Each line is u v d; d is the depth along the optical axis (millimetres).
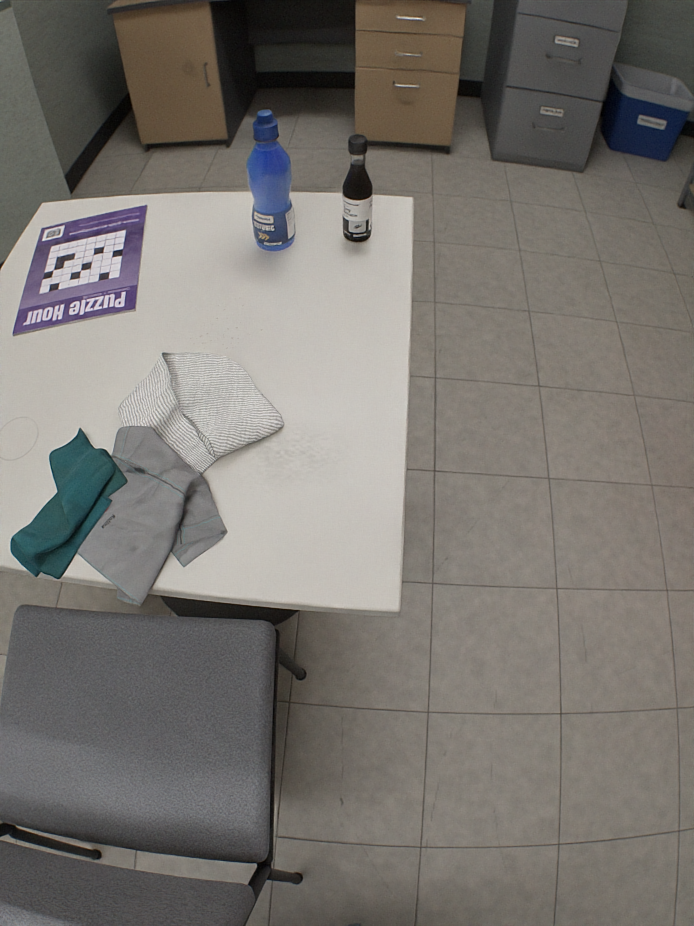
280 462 724
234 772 770
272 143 778
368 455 730
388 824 1136
